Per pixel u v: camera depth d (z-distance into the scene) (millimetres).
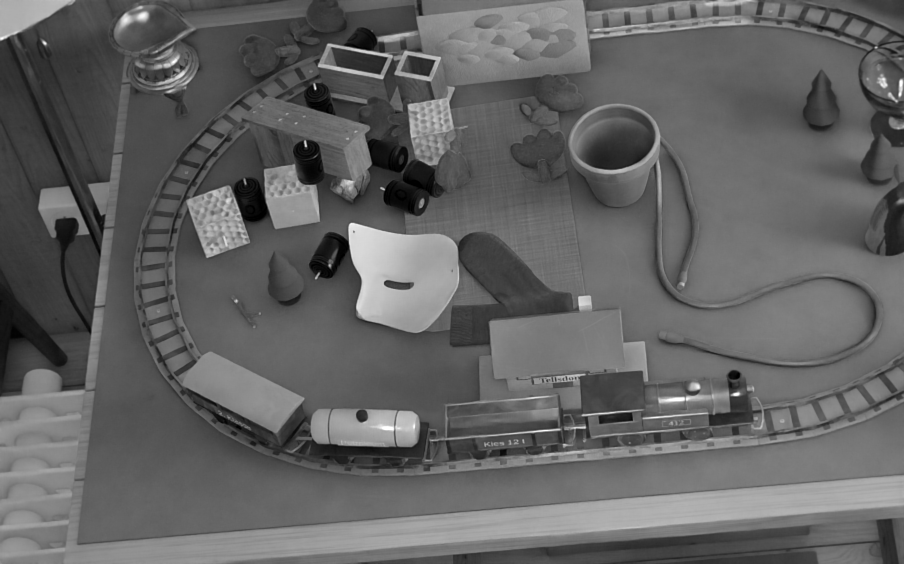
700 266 2494
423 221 2597
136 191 2700
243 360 2502
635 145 2564
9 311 3188
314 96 2691
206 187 2687
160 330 2544
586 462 2343
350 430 2323
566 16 2655
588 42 2712
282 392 2364
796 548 3062
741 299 2446
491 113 2695
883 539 2792
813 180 2552
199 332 2539
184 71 2743
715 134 2621
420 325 2471
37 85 2499
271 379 2478
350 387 2455
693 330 2436
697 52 2714
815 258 2477
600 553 3101
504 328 2336
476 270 2530
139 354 2530
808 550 3055
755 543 3074
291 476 2387
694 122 2639
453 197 2615
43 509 2572
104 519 2386
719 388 2273
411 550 2316
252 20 2873
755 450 2322
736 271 2482
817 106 2562
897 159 2555
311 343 2504
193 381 2391
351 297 2539
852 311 2422
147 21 2741
